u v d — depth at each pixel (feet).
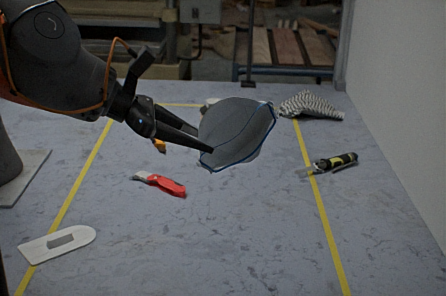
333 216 4.136
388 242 3.838
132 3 8.986
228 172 4.757
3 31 2.511
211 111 2.920
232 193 4.418
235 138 3.188
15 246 3.673
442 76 3.834
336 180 4.675
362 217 4.135
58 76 2.548
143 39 9.044
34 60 2.430
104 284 3.338
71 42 2.518
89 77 2.628
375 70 5.549
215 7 8.149
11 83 2.495
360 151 5.237
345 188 4.548
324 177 4.720
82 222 3.965
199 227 3.947
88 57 2.675
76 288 3.297
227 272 3.479
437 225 3.847
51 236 3.776
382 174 4.803
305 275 3.473
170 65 8.611
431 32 4.063
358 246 3.783
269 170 4.814
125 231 3.874
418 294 3.333
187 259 3.593
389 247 3.782
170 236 3.832
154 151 5.110
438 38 3.926
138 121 2.677
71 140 5.288
